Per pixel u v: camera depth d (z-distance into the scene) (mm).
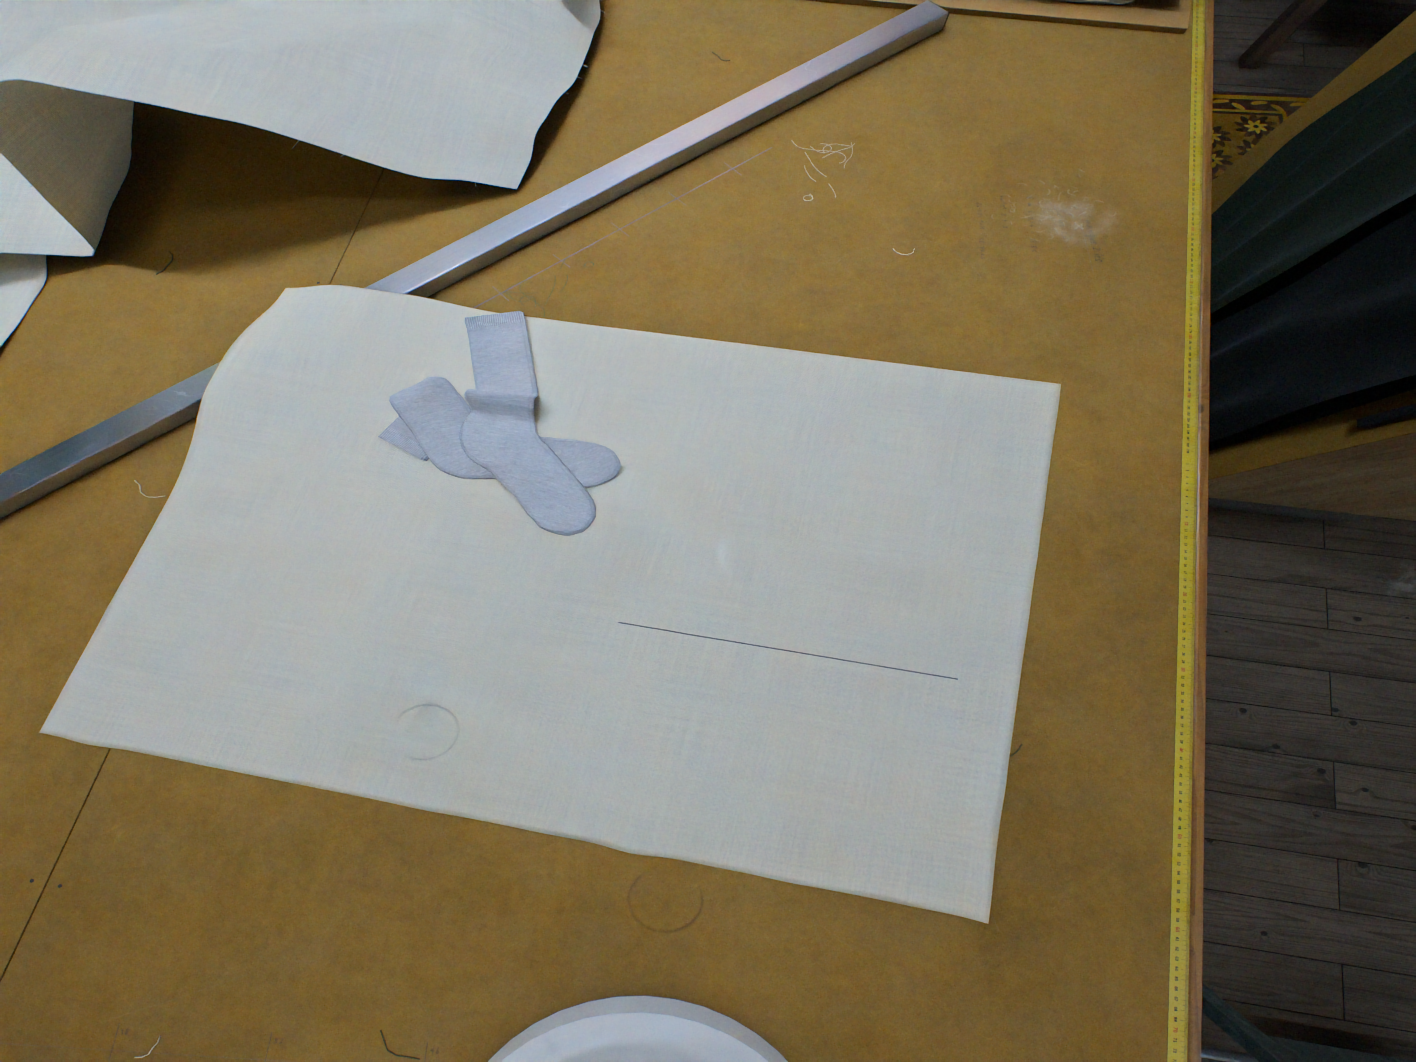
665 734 398
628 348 480
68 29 381
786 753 392
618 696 406
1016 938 360
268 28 463
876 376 466
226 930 376
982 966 357
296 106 437
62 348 501
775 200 517
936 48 558
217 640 427
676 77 560
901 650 408
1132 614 410
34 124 423
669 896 373
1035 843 374
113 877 387
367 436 467
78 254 510
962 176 516
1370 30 1585
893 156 525
